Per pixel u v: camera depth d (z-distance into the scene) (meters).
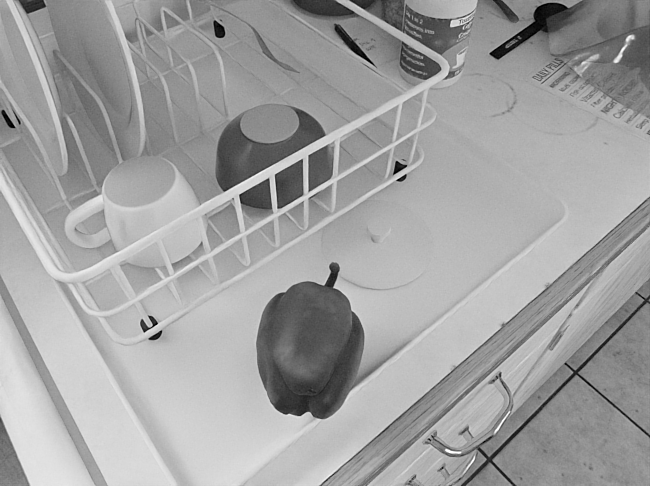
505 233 0.486
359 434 0.382
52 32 0.570
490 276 0.438
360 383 0.383
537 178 0.534
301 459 0.372
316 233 0.489
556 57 0.660
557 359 1.032
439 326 0.434
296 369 0.334
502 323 0.435
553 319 0.574
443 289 0.450
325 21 0.721
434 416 0.394
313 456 0.373
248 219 0.471
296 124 0.468
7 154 0.562
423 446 0.535
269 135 0.460
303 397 0.348
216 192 0.523
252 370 0.408
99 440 0.382
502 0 0.749
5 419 0.385
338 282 0.456
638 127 0.578
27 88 0.500
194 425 0.383
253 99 0.611
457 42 0.576
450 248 0.476
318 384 0.336
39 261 0.481
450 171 0.535
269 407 0.390
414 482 0.639
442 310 0.436
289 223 0.497
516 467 1.226
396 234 0.479
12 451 0.548
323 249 0.475
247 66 0.651
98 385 0.408
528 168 0.543
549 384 1.347
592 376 1.358
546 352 0.780
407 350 0.406
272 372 0.348
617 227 0.494
